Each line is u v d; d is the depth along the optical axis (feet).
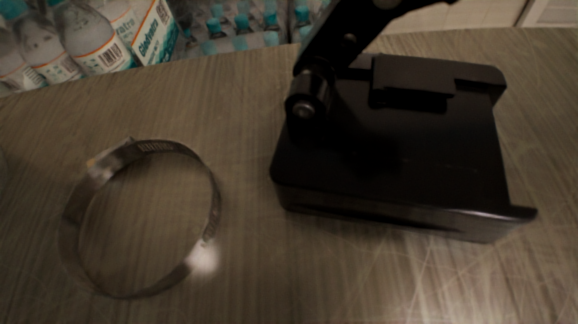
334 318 0.318
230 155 0.459
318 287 0.338
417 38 0.570
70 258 0.367
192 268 0.360
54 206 0.446
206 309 0.338
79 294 0.362
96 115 0.556
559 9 3.530
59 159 0.503
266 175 0.431
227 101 0.528
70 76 1.064
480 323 0.294
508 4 3.659
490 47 0.535
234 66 0.582
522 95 0.460
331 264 0.351
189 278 0.361
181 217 0.409
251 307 0.334
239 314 0.331
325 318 0.319
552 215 0.345
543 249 0.324
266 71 0.561
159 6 1.375
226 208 0.409
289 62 0.569
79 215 0.416
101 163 0.432
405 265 0.339
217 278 0.357
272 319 0.325
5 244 0.417
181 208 0.417
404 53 0.548
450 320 0.300
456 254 0.338
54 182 0.475
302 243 0.370
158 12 1.362
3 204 0.463
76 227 0.407
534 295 0.299
